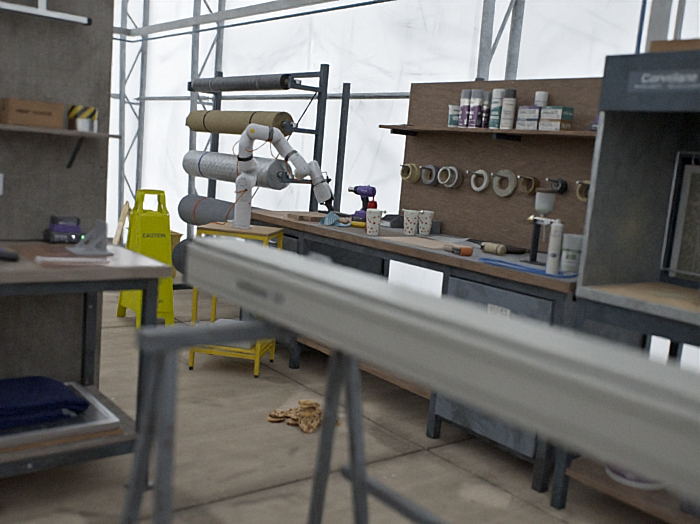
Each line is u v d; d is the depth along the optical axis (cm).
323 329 149.9
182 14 803.6
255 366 426.4
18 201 305.6
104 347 462.9
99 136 300.8
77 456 263.5
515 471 328.2
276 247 460.7
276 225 463.3
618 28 396.3
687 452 91.1
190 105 723.5
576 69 416.9
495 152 412.4
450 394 122.4
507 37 454.8
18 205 305.9
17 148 302.1
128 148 886.3
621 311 271.0
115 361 436.3
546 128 364.1
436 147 448.4
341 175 528.6
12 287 240.5
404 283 532.4
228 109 727.9
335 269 166.9
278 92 657.4
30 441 259.3
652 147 297.0
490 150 415.2
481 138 420.3
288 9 642.7
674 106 250.8
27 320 315.7
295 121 638.2
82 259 262.9
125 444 274.1
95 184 323.9
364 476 187.3
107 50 317.8
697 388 95.2
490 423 326.8
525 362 110.1
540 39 435.6
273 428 353.4
